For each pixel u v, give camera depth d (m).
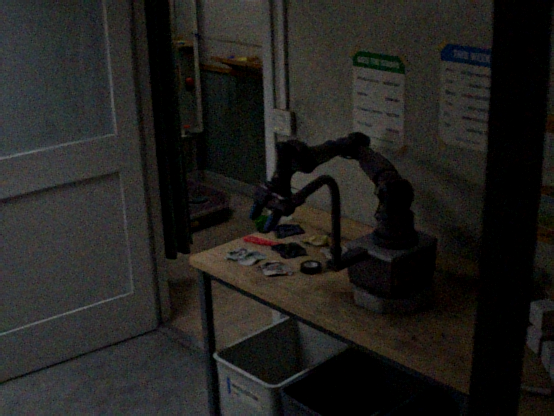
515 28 0.442
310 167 1.836
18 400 3.398
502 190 0.479
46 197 3.434
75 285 3.636
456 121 2.323
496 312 0.507
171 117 4.078
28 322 3.541
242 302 4.211
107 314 3.764
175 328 3.965
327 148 2.395
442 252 2.476
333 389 2.735
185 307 4.176
